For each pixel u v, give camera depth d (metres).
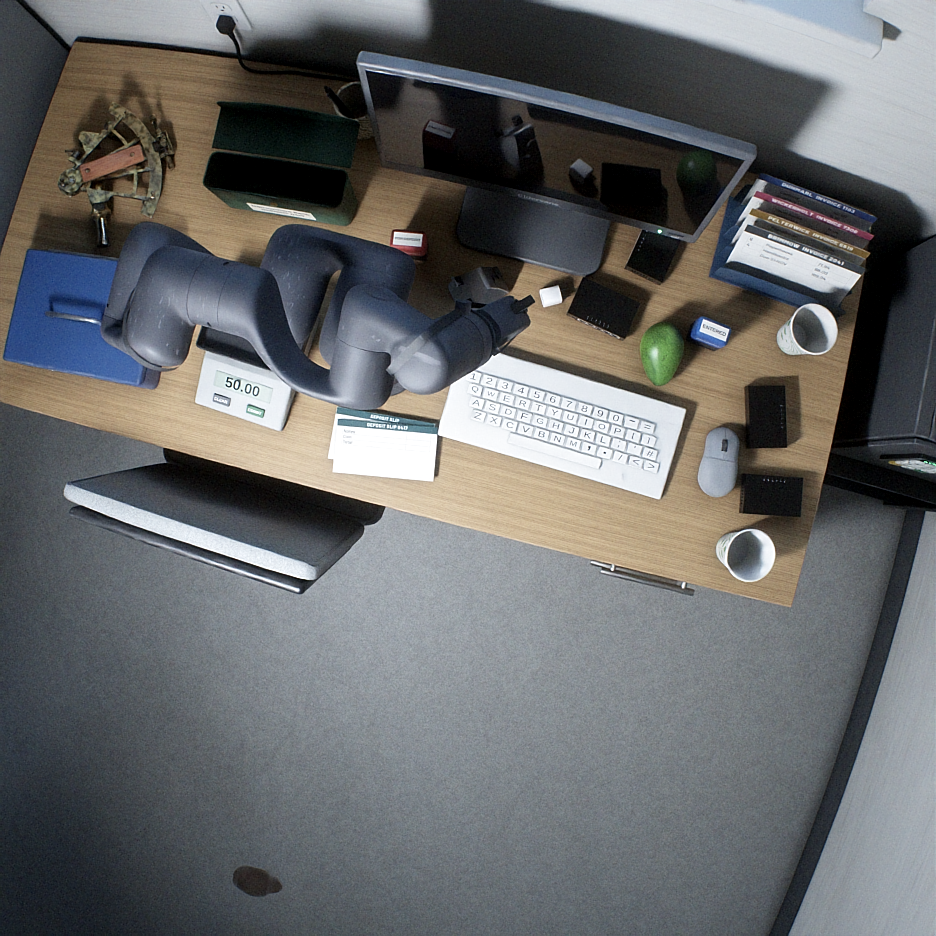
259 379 1.358
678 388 1.373
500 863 2.112
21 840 2.176
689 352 1.372
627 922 2.093
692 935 2.084
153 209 1.400
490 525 1.384
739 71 1.075
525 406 1.362
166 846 2.155
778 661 2.084
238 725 2.148
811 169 1.313
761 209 1.276
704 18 0.969
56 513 2.177
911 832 1.594
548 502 1.380
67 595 2.174
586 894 2.100
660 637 2.100
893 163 1.182
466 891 2.115
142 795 2.159
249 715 2.147
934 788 1.567
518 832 2.111
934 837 1.498
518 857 2.110
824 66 0.984
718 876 2.083
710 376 1.370
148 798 2.158
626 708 2.102
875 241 1.527
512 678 2.116
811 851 2.021
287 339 1.020
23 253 1.429
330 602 2.140
